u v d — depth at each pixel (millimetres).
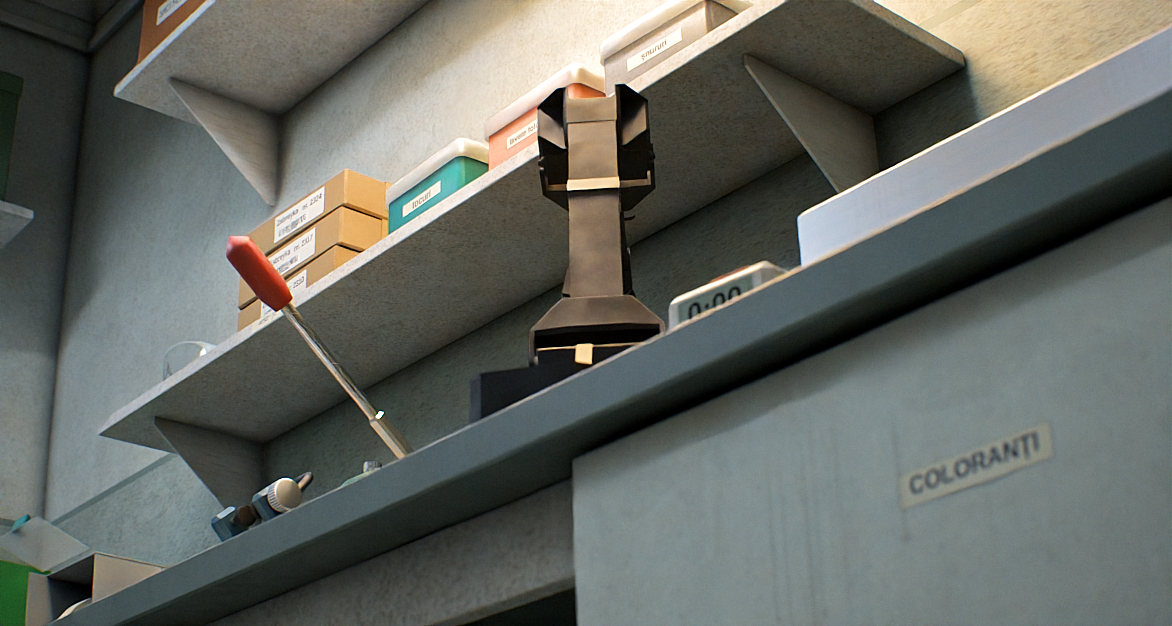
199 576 1205
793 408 831
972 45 1597
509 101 2183
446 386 2122
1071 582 680
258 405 2303
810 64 1584
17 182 3231
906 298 789
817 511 800
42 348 3145
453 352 2130
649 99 1632
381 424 1671
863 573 768
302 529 1110
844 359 813
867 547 771
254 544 1154
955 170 1042
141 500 2713
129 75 2563
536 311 2019
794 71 1595
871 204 1091
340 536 1089
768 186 1767
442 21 2368
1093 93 973
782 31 1533
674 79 1601
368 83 2484
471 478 993
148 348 2840
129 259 3003
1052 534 694
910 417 772
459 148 1896
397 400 2199
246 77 2564
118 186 3137
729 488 850
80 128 3376
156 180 3001
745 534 833
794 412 829
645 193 1532
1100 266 711
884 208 1081
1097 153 701
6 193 3205
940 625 726
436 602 1064
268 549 1138
